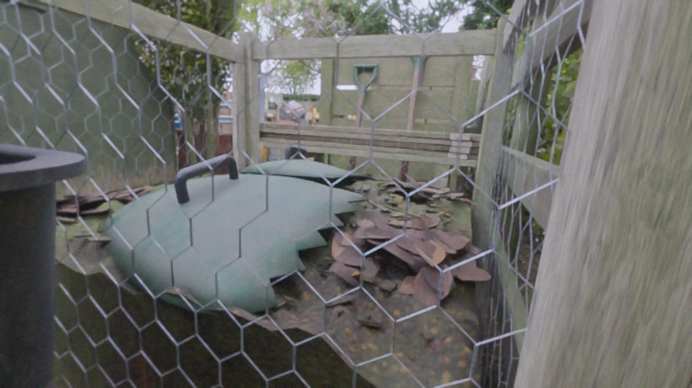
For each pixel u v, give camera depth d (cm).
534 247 183.4
